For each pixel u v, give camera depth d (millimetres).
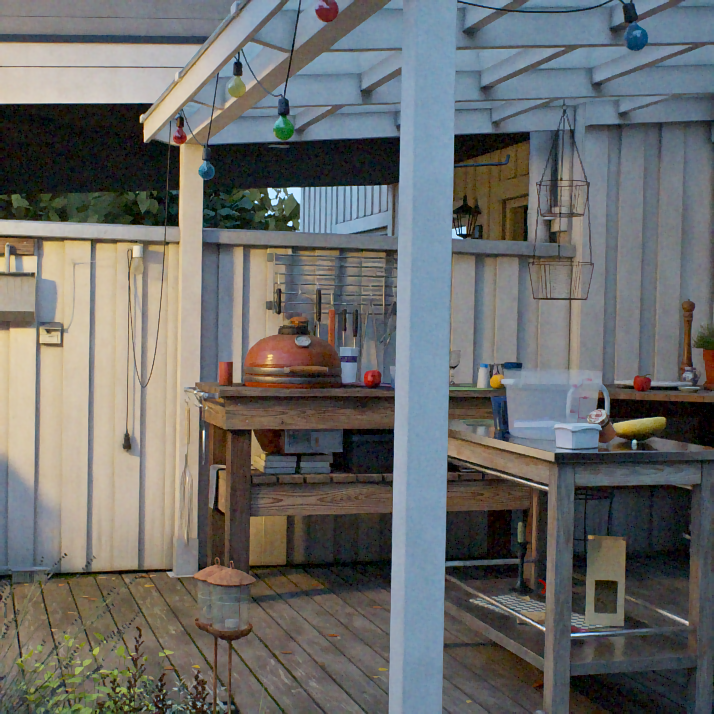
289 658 4420
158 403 5881
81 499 5770
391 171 10501
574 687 4131
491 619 4073
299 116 5918
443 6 2739
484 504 5588
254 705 3868
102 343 5797
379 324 6162
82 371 5753
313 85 4930
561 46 4063
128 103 6106
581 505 6393
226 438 5642
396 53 4559
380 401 5387
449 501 5539
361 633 4798
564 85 5245
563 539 3537
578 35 4057
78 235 5684
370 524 6182
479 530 6376
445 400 2770
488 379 5676
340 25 3444
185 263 5777
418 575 2765
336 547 6157
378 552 6198
